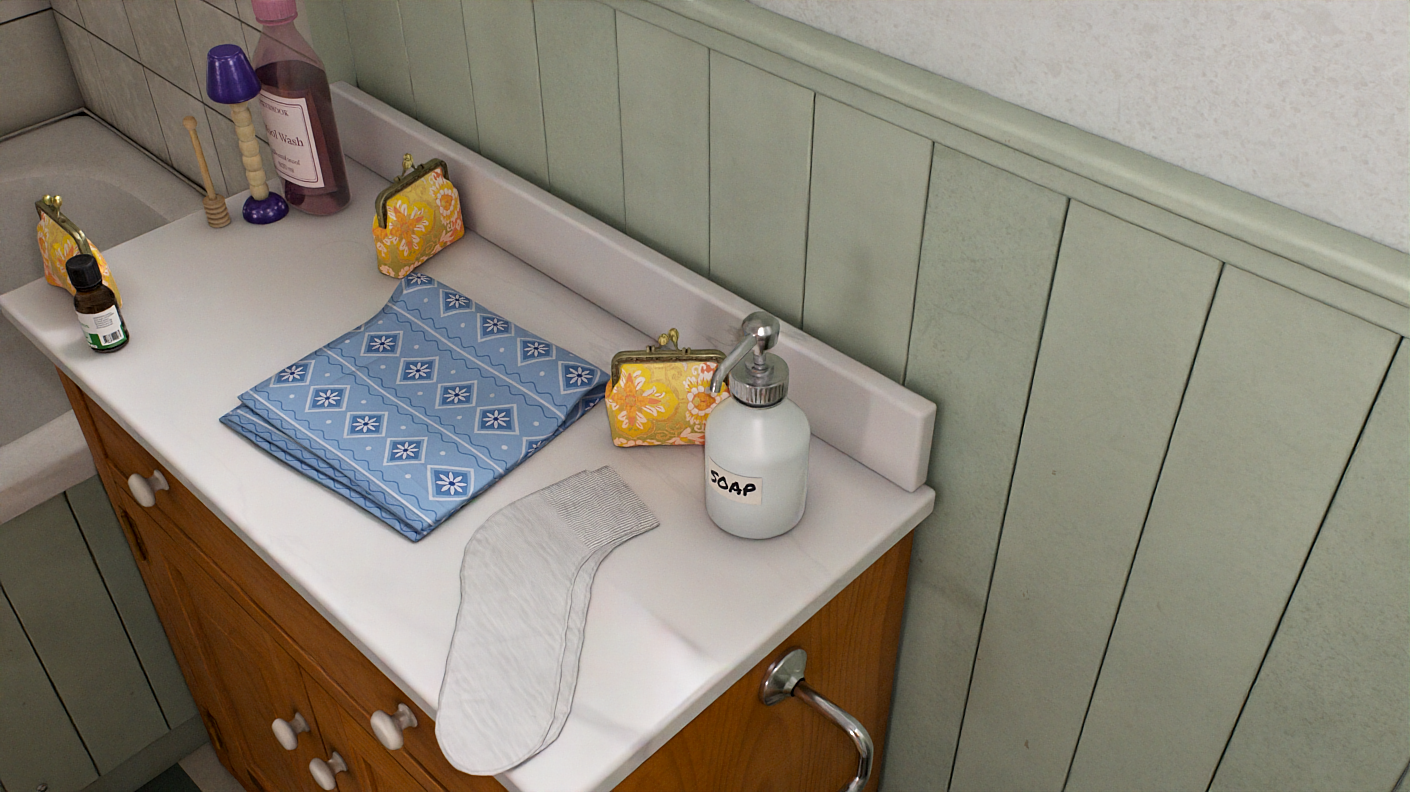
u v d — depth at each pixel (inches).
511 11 41.31
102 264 42.72
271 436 38.60
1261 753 33.69
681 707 31.52
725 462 34.09
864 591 38.10
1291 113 25.67
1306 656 31.14
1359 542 28.60
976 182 31.35
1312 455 28.41
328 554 35.37
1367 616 29.38
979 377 34.40
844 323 37.19
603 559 35.18
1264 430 28.98
